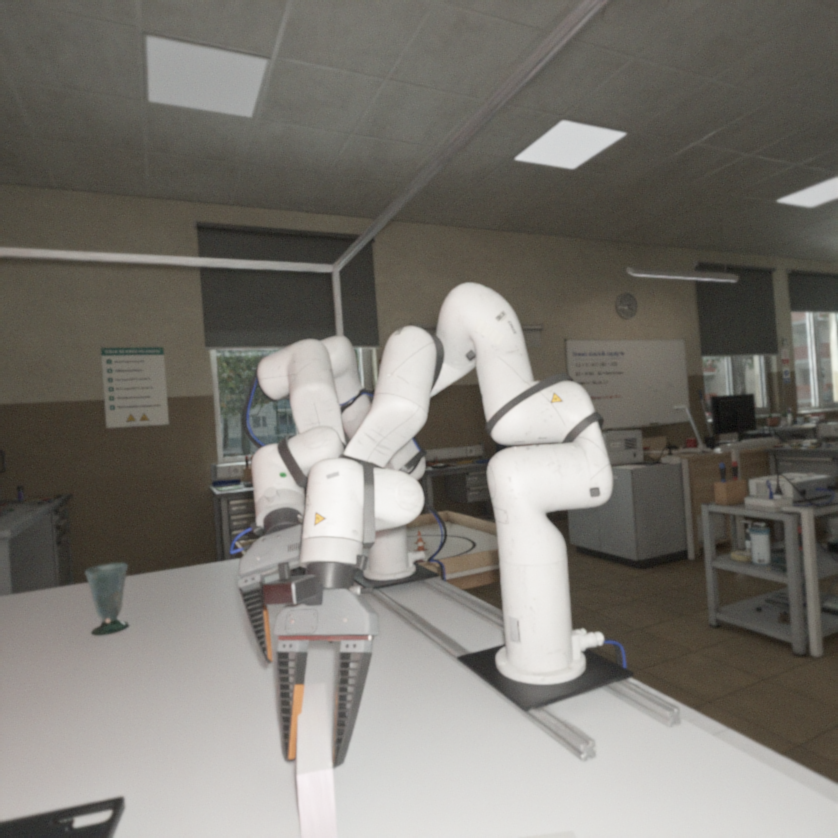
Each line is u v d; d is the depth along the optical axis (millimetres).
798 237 6655
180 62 2772
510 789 581
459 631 1021
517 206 5025
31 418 3951
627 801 551
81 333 4093
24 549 3464
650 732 664
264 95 3102
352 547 670
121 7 2405
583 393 831
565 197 4898
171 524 4308
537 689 733
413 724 718
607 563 4105
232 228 4513
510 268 5692
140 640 1089
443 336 939
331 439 872
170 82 2922
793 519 2431
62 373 4037
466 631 1018
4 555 2376
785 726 1930
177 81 2918
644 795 558
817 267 7869
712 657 2486
